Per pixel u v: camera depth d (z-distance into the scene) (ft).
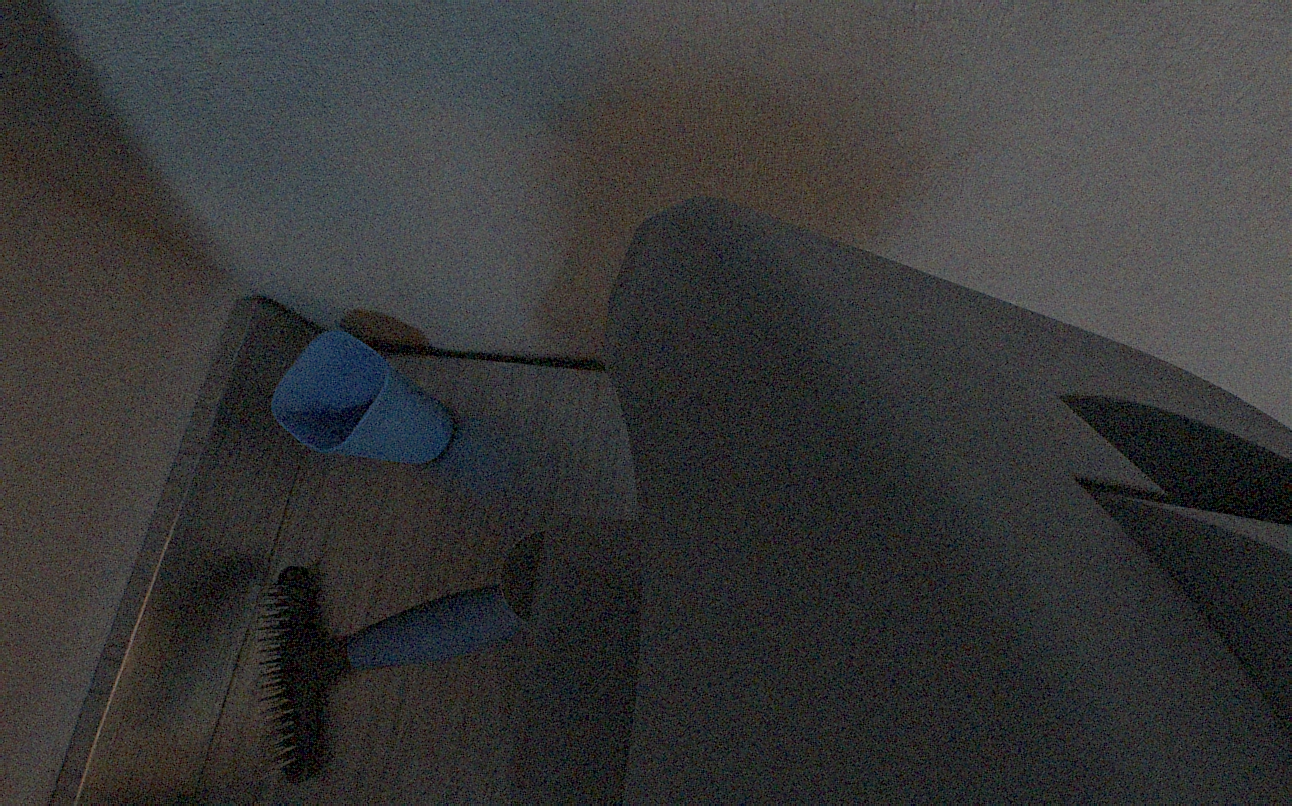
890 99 0.513
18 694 0.920
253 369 1.229
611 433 1.252
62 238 0.924
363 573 1.266
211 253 1.095
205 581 1.167
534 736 0.233
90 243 0.963
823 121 0.550
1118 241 0.648
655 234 0.242
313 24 0.534
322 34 0.544
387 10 0.507
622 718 0.254
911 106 0.517
